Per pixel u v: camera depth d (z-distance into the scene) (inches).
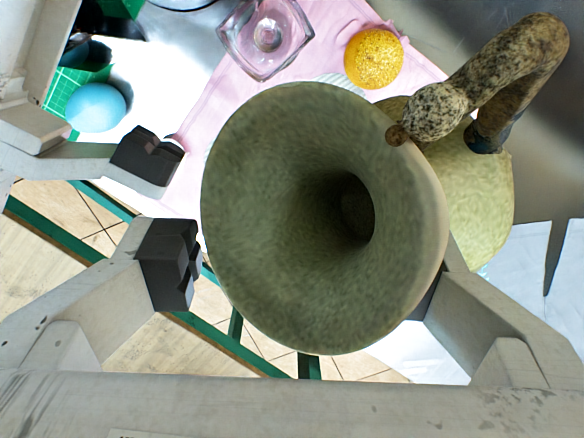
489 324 2.89
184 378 2.06
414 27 19.00
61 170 4.37
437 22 18.95
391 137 2.51
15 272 22.78
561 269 24.77
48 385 1.98
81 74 19.25
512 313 2.82
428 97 2.40
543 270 24.77
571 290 25.44
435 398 2.00
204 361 25.92
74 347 2.54
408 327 26.33
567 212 23.27
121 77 19.47
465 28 19.09
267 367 28.07
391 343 26.83
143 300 3.42
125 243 3.34
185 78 19.58
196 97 19.96
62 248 22.57
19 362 2.38
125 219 54.65
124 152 4.41
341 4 18.47
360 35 18.27
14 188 57.93
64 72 19.19
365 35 18.14
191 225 3.61
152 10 18.35
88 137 20.59
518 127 21.13
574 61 19.88
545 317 25.89
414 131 2.49
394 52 18.18
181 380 2.04
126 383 2.01
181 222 3.61
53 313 2.67
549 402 2.00
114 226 60.89
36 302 2.76
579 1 18.79
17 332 2.54
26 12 3.56
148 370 26.07
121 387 1.99
